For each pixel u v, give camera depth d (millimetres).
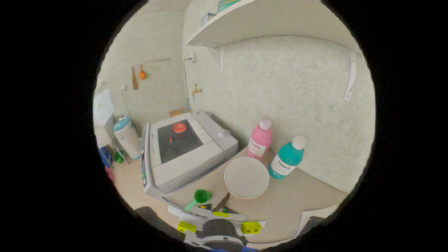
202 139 469
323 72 187
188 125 723
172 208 81
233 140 489
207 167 376
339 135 180
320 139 244
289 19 125
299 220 106
